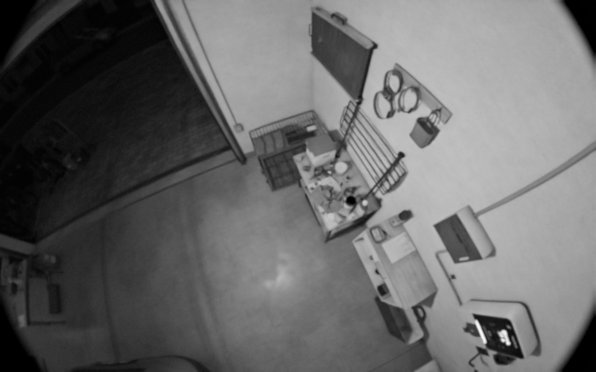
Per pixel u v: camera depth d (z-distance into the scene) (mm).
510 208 519
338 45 1114
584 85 189
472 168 646
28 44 503
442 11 470
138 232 2252
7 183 2414
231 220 2271
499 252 598
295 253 2065
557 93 266
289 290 1896
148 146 2934
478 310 650
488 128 522
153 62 4485
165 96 3550
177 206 2394
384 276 1277
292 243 2115
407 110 888
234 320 1773
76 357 1394
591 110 192
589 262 239
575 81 208
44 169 2601
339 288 1874
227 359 1585
